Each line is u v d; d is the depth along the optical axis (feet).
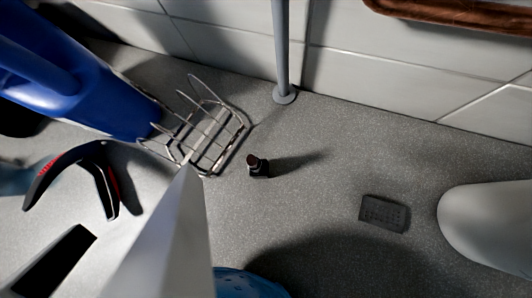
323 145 0.884
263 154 0.905
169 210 0.183
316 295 0.719
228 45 0.909
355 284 0.715
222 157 0.882
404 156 0.827
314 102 0.953
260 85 1.019
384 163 0.829
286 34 0.604
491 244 0.547
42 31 0.634
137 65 1.164
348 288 0.714
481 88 0.644
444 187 0.774
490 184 0.624
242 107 0.993
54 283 0.253
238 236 0.812
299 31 0.690
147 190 0.921
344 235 0.766
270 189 0.854
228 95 1.024
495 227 0.530
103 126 0.784
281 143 0.910
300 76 0.935
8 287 0.221
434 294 0.679
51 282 0.251
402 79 0.728
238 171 0.895
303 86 1.006
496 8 0.370
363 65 0.732
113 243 0.866
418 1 0.399
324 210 0.802
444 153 0.812
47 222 0.934
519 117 0.699
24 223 0.946
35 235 0.921
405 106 0.867
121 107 0.794
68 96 0.648
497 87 0.621
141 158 0.975
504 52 0.517
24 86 0.628
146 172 0.949
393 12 0.426
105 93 0.717
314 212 0.804
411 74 0.692
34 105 0.636
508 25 0.374
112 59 1.204
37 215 0.951
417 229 0.743
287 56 0.701
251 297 0.425
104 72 0.711
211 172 0.867
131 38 1.183
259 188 0.861
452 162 0.798
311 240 0.775
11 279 0.229
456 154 0.805
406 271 0.708
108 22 1.103
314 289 0.725
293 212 0.814
